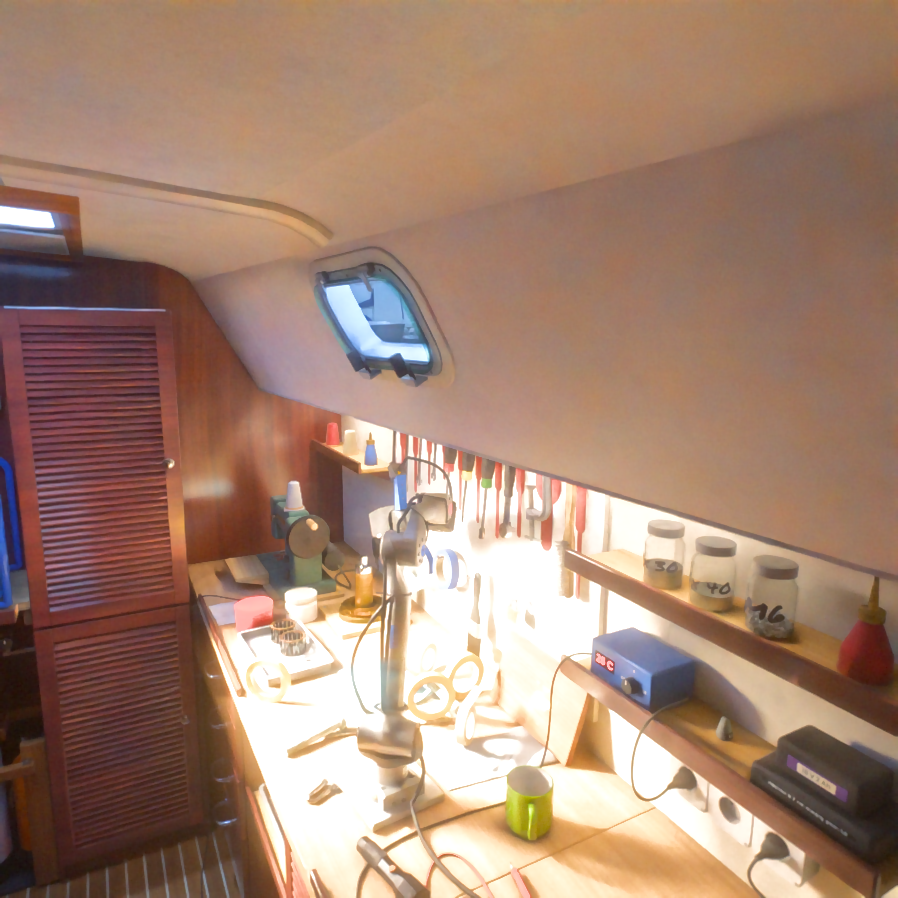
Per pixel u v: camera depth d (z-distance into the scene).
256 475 2.525
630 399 0.780
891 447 0.548
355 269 1.147
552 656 1.461
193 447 2.400
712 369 0.651
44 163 0.931
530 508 1.439
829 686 0.761
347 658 1.768
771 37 0.411
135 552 2.038
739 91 0.463
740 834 1.009
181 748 2.203
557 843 1.139
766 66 0.433
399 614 1.231
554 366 0.862
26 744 2.000
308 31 0.477
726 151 0.508
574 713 1.345
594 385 0.819
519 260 0.788
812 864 0.931
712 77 0.462
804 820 0.811
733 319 0.596
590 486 0.973
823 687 0.768
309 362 1.739
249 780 1.832
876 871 0.735
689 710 1.082
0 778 1.948
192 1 0.447
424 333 1.085
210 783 2.570
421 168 0.775
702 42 0.434
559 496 1.393
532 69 0.513
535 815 1.101
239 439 2.473
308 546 2.093
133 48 0.530
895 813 0.799
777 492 0.682
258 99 0.621
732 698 1.056
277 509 2.293
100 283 2.178
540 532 1.465
